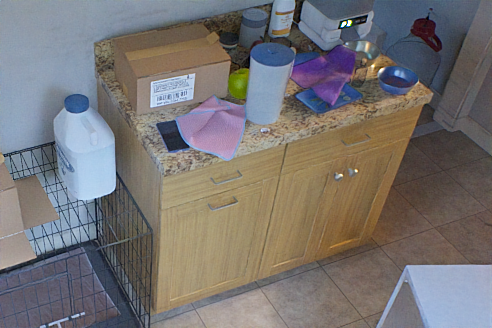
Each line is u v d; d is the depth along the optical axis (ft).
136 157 7.447
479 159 11.081
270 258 8.706
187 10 7.819
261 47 6.715
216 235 7.935
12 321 8.669
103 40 7.658
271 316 8.981
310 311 9.027
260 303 9.132
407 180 10.763
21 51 7.377
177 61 7.042
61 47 7.532
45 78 7.742
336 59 7.825
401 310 6.018
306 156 7.481
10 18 7.053
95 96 8.197
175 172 6.739
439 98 11.840
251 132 6.991
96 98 8.224
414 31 10.869
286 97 7.400
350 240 9.183
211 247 8.070
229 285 8.796
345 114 7.174
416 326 5.708
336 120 7.116
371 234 9.255
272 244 8.489
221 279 8.660
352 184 8.257
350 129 7.437
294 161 7.463
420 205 10.370
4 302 8.887
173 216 7.343
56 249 9.860
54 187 9.015
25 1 6.982
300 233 8.597
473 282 5.766
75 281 9.104
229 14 8.010
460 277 5.806
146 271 7.974
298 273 9.482
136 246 8.531
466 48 10.715
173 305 8.625
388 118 7.556
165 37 7.371
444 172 10.878
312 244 8.854
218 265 8.404
